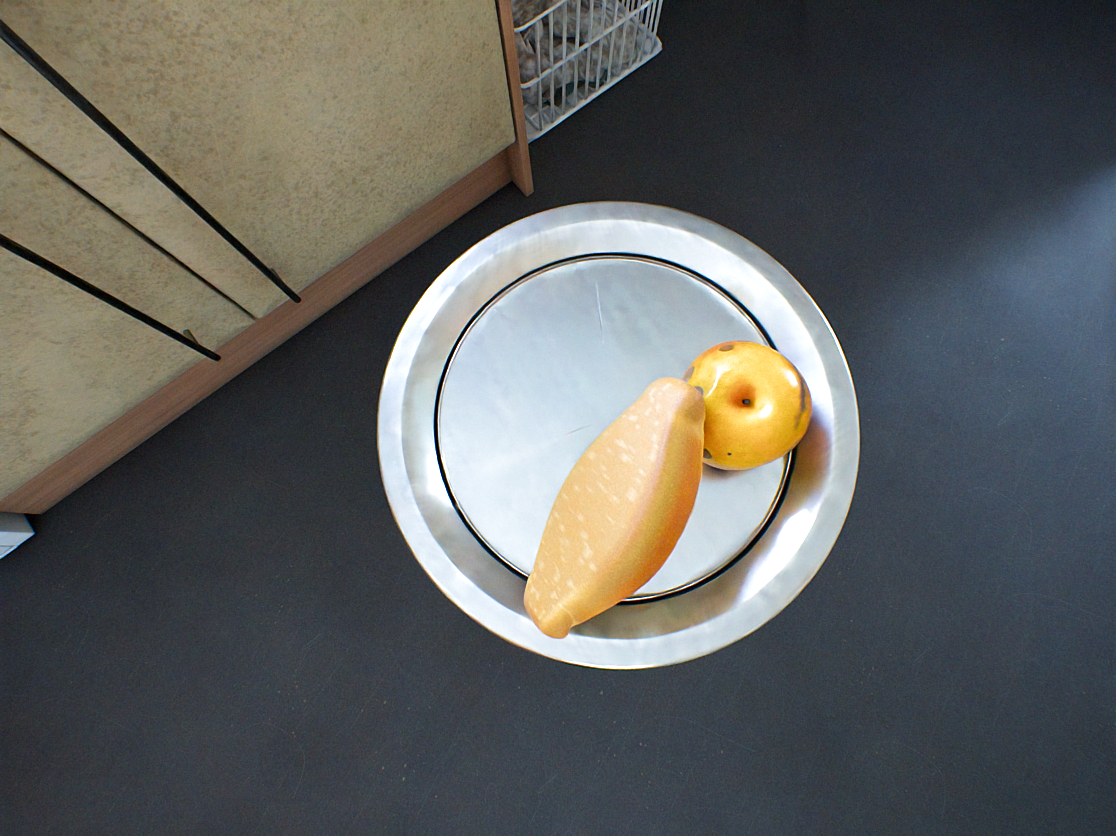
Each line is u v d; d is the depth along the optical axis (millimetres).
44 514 968
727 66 1150
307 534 946
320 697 883
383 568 928
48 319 639
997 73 1126
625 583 289
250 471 975
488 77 783
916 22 1162
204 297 763
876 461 946
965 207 1056
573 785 843
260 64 572
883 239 1045
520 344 388
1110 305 1001
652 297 393
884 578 901
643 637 326
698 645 323
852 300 1018
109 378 762
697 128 1116
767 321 380
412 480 353
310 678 891
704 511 359
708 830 824
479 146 881
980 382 974
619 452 308
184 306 750
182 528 954
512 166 1042
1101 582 889
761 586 331
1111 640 869
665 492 283
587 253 400
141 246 647
